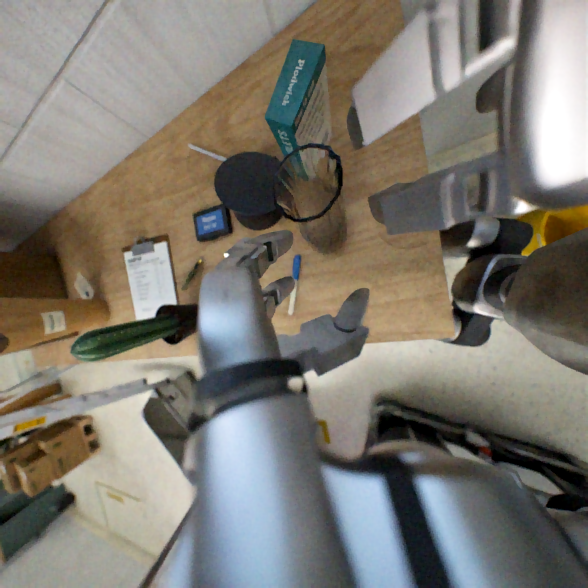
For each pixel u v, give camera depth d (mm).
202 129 412
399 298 313
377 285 323
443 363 1014
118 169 530
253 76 355
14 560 2813
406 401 1107
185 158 439
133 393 1591
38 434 2568
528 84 50
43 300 516
